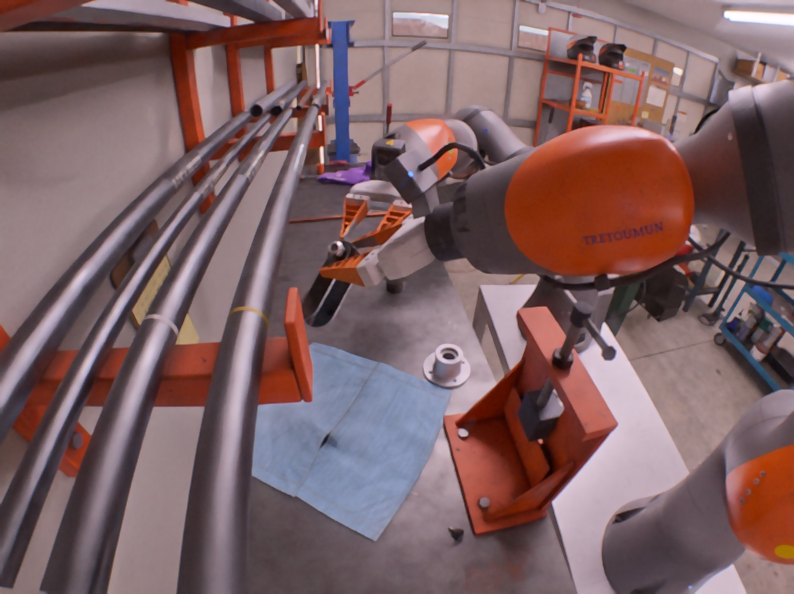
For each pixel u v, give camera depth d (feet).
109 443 0.401
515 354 3.123
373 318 2.751
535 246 0.902
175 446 1.592
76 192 0.963
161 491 1.350
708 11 6.588
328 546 1.463
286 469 1.763
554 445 1.460
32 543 0.582
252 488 1.666
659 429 2.426
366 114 10.395
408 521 1.583
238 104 2.827
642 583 1.404
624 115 10.764
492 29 9.079
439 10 8.586
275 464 1.781
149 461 1.314
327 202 4.411
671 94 10.708
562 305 2.941
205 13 1.424
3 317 0.642
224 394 0.488
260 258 0.776
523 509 1.552
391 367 2.359
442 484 1.745
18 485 0.330
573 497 2.066
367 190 1.822
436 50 9.381
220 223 0.966
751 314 5.937
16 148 0.659
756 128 0.527
